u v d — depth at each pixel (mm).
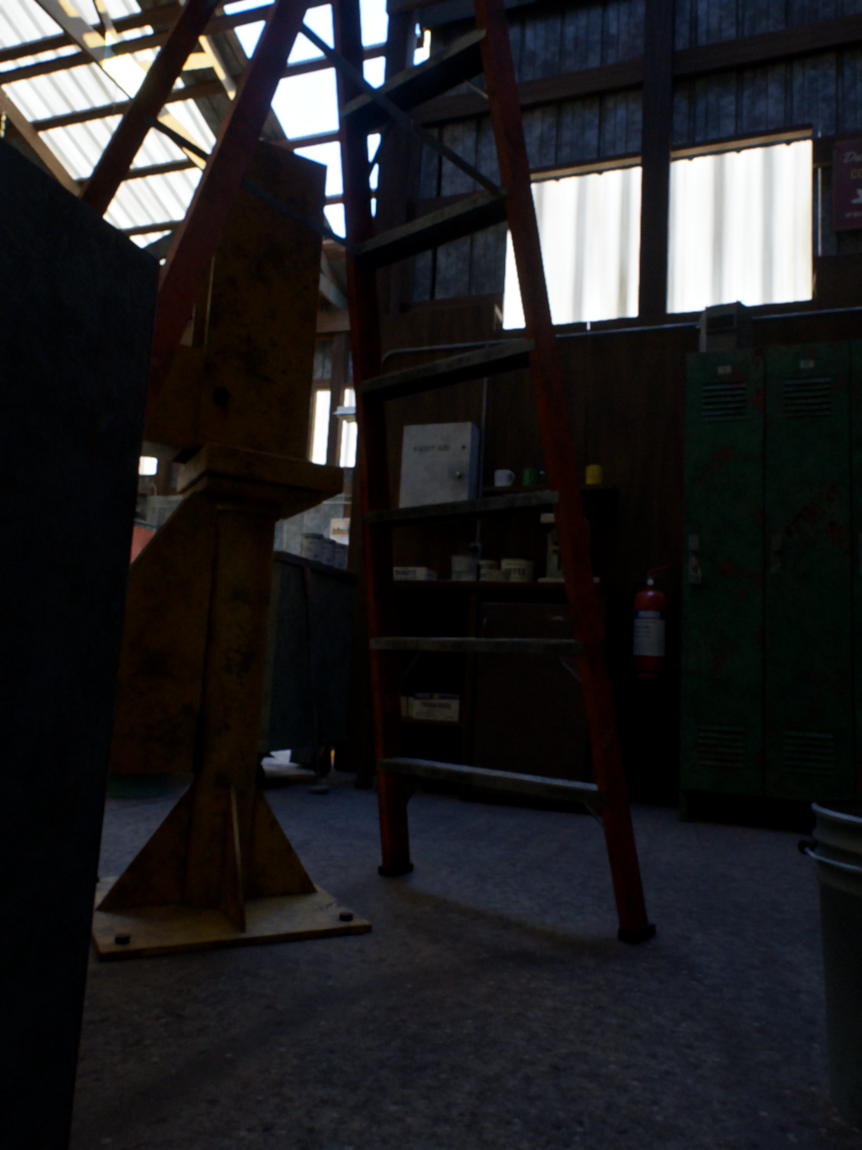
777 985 1427
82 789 488
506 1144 891
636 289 4170
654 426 3850
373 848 2355
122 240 517
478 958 1476
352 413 7645
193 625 1679
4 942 436
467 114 4597
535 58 4547
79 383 483
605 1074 1063
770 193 4013
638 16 4375
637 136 4282
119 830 2413
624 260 4214
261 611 1740
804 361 3224
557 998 1310
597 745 1624
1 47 7177
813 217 3928
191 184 8203
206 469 1626
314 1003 1237
